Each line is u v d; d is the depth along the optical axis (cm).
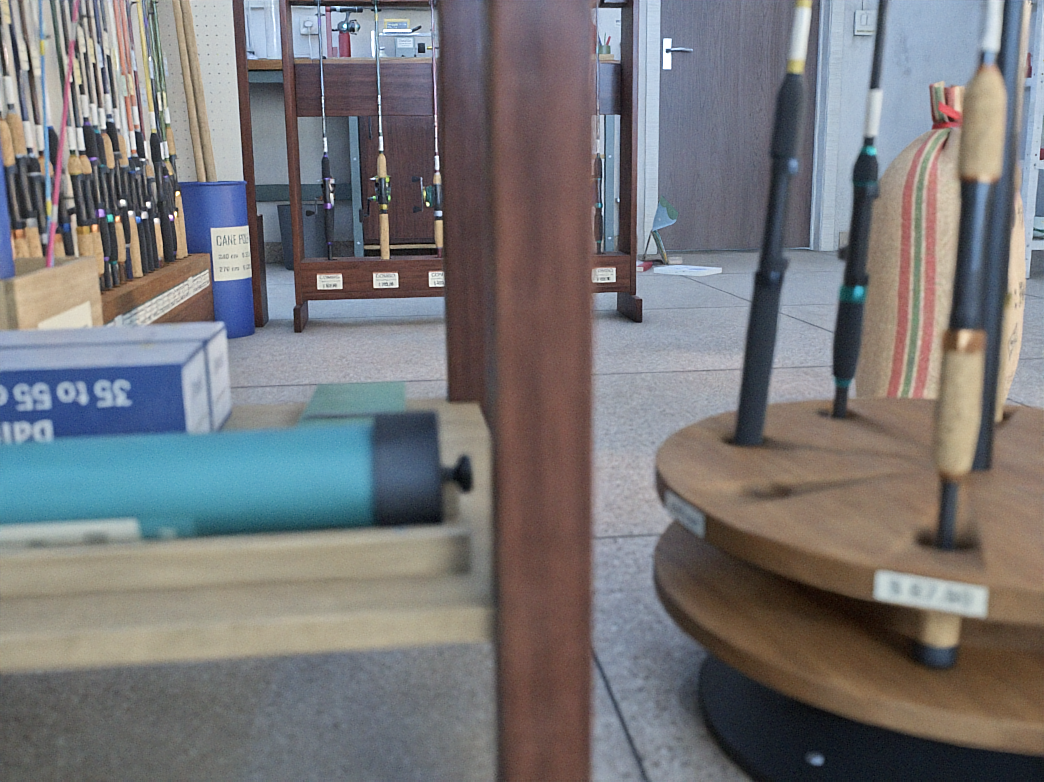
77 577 56.7
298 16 483.6
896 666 66.5
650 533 128.2
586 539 52.5
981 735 60.2
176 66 280.6
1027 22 72.8
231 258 275.5
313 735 83.1
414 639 54.6
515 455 51.1
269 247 503.2
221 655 53.5
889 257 160.6
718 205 539.5
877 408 100.4
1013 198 75.5
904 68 525.7
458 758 79.7
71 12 183.6
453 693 89.6
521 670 53.6
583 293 49.8
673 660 95.2
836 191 534.9
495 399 50.9
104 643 52.5
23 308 110.1
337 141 497.9
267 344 269.3
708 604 76.3
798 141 81.9
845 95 524.8
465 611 54.7
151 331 91.8
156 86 249.5
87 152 188.3
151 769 78.5
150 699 88.9
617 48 505.4
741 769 77.6
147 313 201.6
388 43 491.3
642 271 440.7
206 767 78.7
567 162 48.4
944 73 528.9
